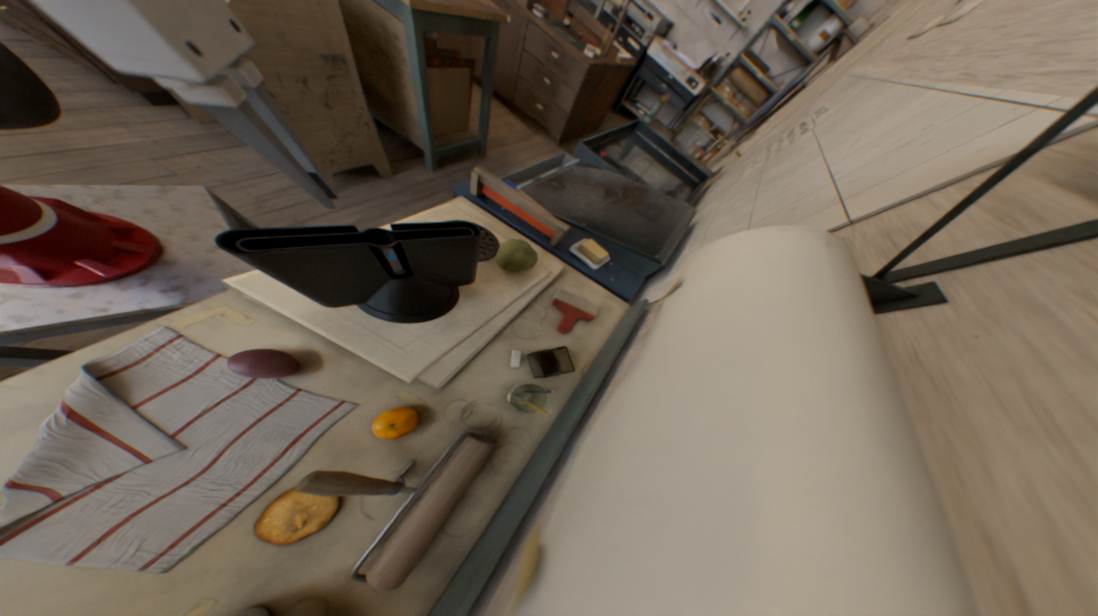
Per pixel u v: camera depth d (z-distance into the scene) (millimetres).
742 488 74
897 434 83
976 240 213
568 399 522
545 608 77
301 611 279
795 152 765
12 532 231
